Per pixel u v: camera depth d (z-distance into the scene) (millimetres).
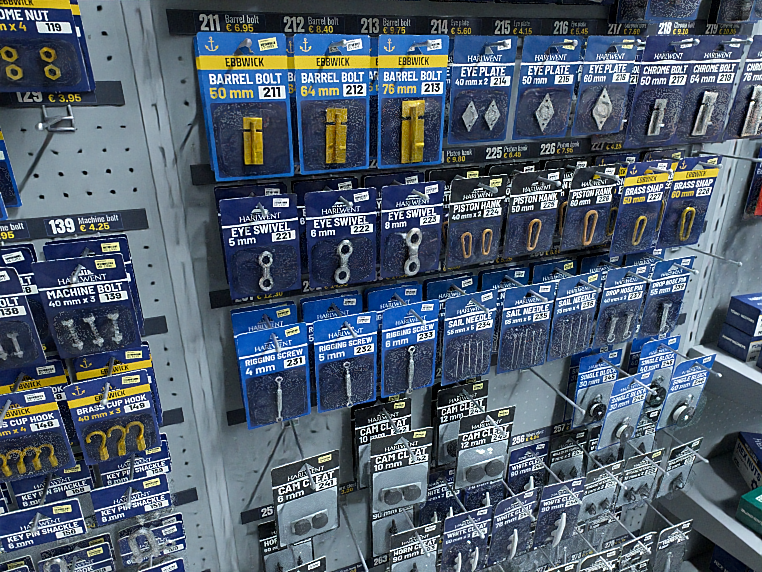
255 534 915
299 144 631
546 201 790
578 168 775
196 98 650
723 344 1147
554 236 891
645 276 914
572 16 792
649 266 908
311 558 967
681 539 1164
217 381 790
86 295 602
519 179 754
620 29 827
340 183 725
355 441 911
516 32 767
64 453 660
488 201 747
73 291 596
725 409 1297
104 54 602
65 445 656
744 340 1099
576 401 1043
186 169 674
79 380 692
